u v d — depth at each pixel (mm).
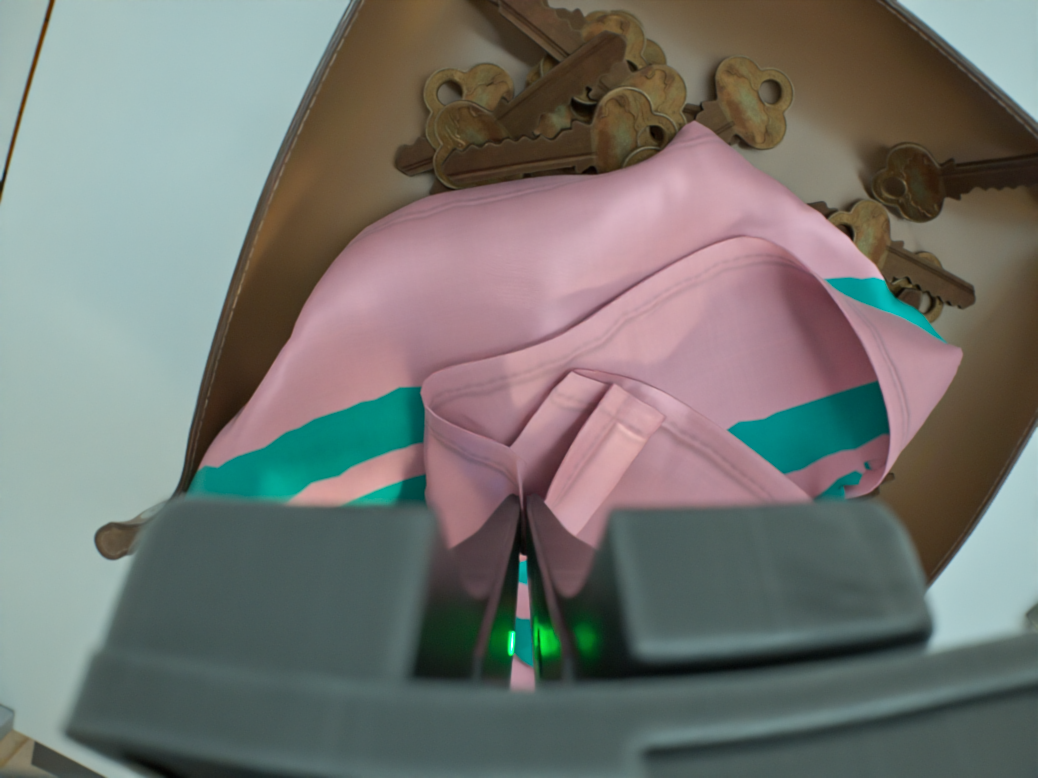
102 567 203
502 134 138
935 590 197
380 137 145
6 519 199
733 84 141
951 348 132
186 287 169
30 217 162
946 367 129
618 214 127
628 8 141
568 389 139
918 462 167
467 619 53
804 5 123
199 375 177
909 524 165
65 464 189
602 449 149
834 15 121
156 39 146
